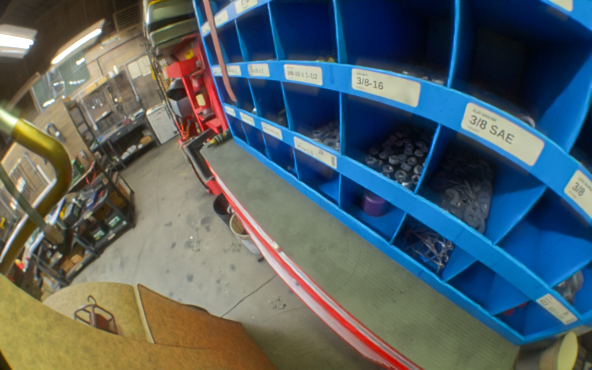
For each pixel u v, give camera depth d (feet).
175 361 0.926
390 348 0.672
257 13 0.751
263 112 1.194
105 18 4.755
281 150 1.474
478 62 0.683
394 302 0.727
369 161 0.798
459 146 0.867
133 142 11.472
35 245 2.162
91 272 4.533
